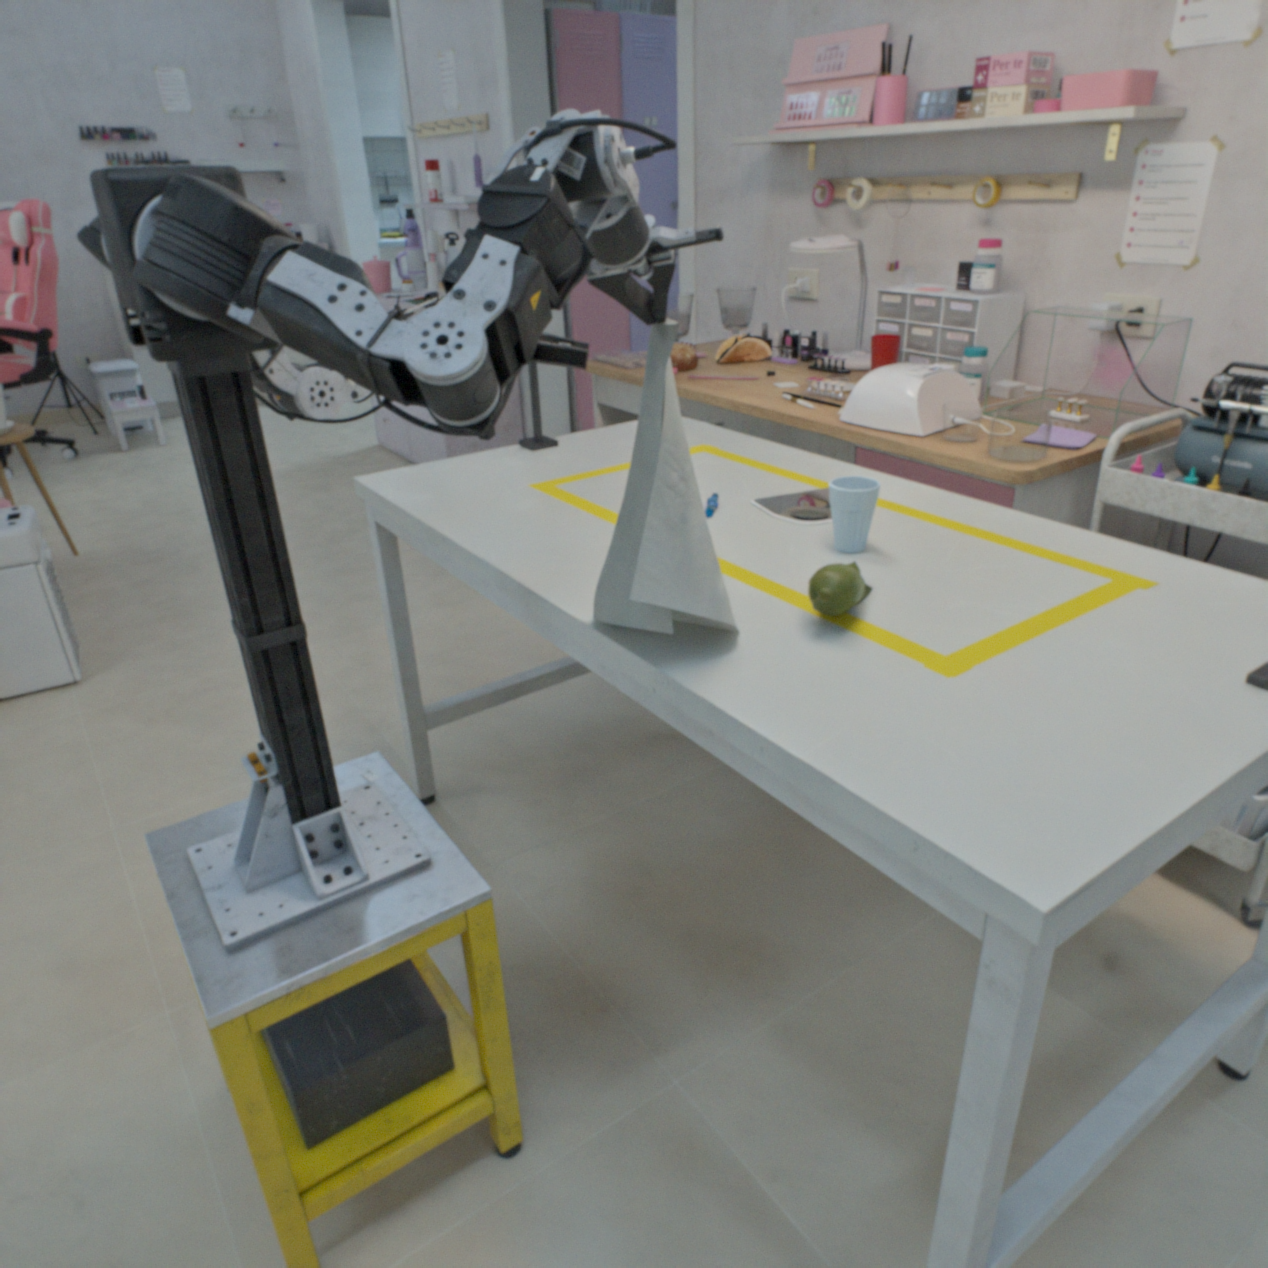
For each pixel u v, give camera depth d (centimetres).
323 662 264.3
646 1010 150.9
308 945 101.9
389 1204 123.7
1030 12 190.6
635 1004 152.1
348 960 100.9
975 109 191.9
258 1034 130.8
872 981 154.9
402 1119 118.3
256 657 99.0
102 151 517.4
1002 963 73.7
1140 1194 122.0
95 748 227.2
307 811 109.0
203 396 88.2
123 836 195.9
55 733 234.0
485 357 67.0
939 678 98.5
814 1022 147.8
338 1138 116.2
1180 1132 129.5
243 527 93.6
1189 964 156.2
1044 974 74.4
